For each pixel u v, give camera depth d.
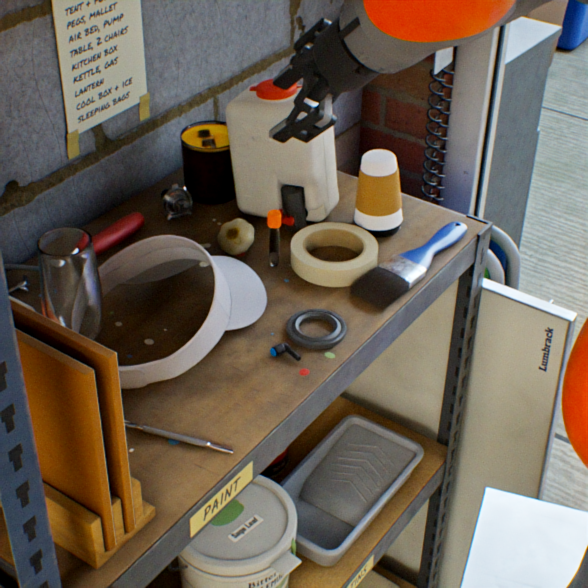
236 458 1.052
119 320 1.235
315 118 1.126
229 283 1.211
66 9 1.246
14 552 0.780
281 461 1.612
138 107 1.425
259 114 1.321
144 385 1.124
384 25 1.019
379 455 1.613
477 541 1.099
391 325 1.255
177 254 1.234
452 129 1.904
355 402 1.818
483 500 1.146
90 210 1.418
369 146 1.998
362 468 1.594
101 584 0.923
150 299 1.270
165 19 1.407
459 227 1.387
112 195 1.445
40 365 0.848
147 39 1.391
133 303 1.263
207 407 1.113
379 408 1.787
